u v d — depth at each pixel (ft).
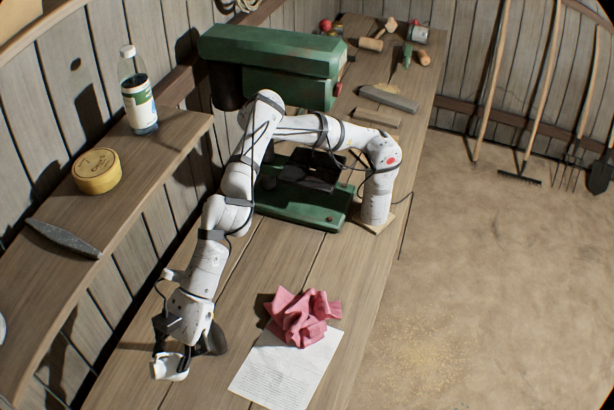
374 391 6.631
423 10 9.067
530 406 6.203
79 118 3.283
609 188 9.753
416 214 9.178
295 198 5.347
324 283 4.668
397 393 6.591
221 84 4.442
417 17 9.232
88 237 2.677
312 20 8.116
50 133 3.007
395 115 6.706
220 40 4.096
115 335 4.510
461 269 8.210
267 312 4.433
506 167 10.206
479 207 9.306
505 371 6.720
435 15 9.044
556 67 8.678
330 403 3.776
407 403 6.465
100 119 3.538
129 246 4.408
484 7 8.478
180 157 3.231
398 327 7.412
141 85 3.075
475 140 10.895
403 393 6.587
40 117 2.858
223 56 4.165
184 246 5.003
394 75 7.534
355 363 4.045
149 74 4.018
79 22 2.934
